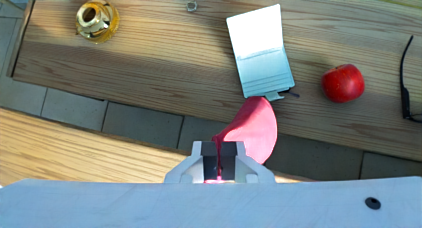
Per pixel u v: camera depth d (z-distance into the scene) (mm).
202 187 101
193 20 551
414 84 458
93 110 1075
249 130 181
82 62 586
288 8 519
